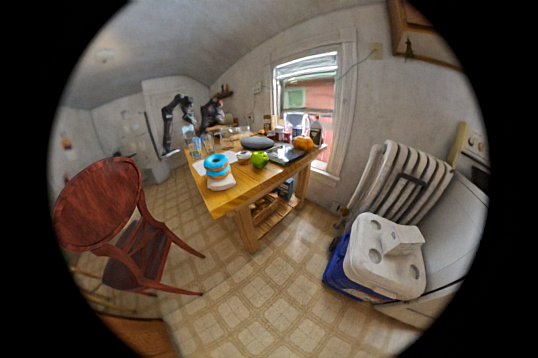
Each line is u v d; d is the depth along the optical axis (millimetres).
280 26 520
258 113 1366
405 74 212
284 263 699
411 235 187
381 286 166
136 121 1269
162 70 1064
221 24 522
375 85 404
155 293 309
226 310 374
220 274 602
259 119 1401
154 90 1278
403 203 377
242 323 310
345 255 378
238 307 404
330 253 717
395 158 382
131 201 232
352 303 328
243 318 341
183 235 860
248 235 604
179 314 258
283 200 1082
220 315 336
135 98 1280
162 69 1035
